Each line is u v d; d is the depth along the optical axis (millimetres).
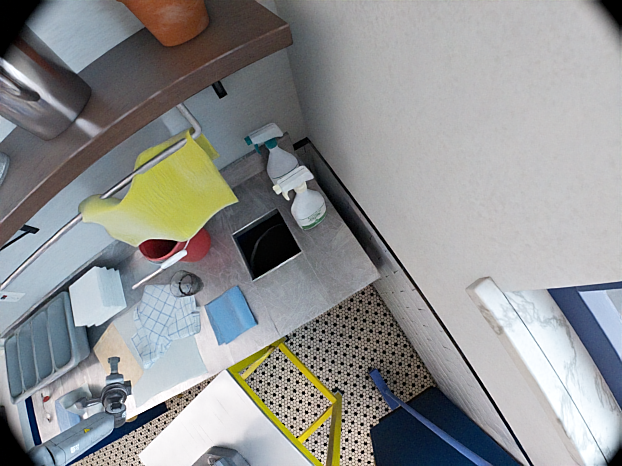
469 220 271
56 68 192
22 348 608
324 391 1147
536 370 237
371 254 928
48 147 228
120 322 683
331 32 293
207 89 468
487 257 273
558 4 82
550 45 99
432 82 202
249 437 601
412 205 390
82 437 296
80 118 233
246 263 718
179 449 601
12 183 221
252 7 258
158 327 635
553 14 87
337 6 245
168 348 640
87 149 218
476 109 177
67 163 213
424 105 231
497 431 567
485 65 145
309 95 534
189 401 1376
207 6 283
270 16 242
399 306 987
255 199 765
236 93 517
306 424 1269
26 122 193
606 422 196
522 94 133
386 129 329
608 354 199
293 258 685
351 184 649
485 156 197
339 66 335
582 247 146
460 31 144
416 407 1104
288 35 242
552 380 229
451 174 257
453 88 185
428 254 437
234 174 735
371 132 375
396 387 1282
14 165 235
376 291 1378
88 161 229
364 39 246
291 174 465
